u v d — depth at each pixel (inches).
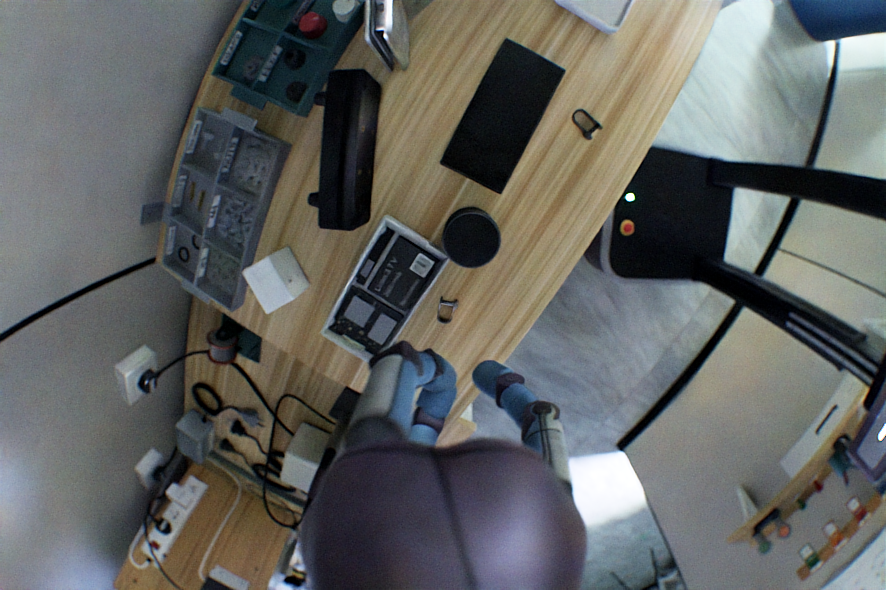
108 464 12.54
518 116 10.81
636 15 9.13
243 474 25.95
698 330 51.49
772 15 28.13
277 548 23.25
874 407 6.02
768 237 44.58
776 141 38.04
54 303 7.09
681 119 39.14
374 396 3.78
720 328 50.38
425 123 11.20
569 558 2.11
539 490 2.47
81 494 8.82
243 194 11.47
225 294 13.54
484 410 57.60
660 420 54.21
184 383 23.46
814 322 17.37
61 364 7.91
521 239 12.63
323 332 13.56
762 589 15.59
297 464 18.86
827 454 17.31
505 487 2.42
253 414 21.42
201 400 21.98
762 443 31.15
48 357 6.90
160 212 12.02
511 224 12.44
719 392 44.38
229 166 11.29
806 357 29.98
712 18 8.57
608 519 73.65
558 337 52.08
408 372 4.62
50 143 4.52
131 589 9.13
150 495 19.62
